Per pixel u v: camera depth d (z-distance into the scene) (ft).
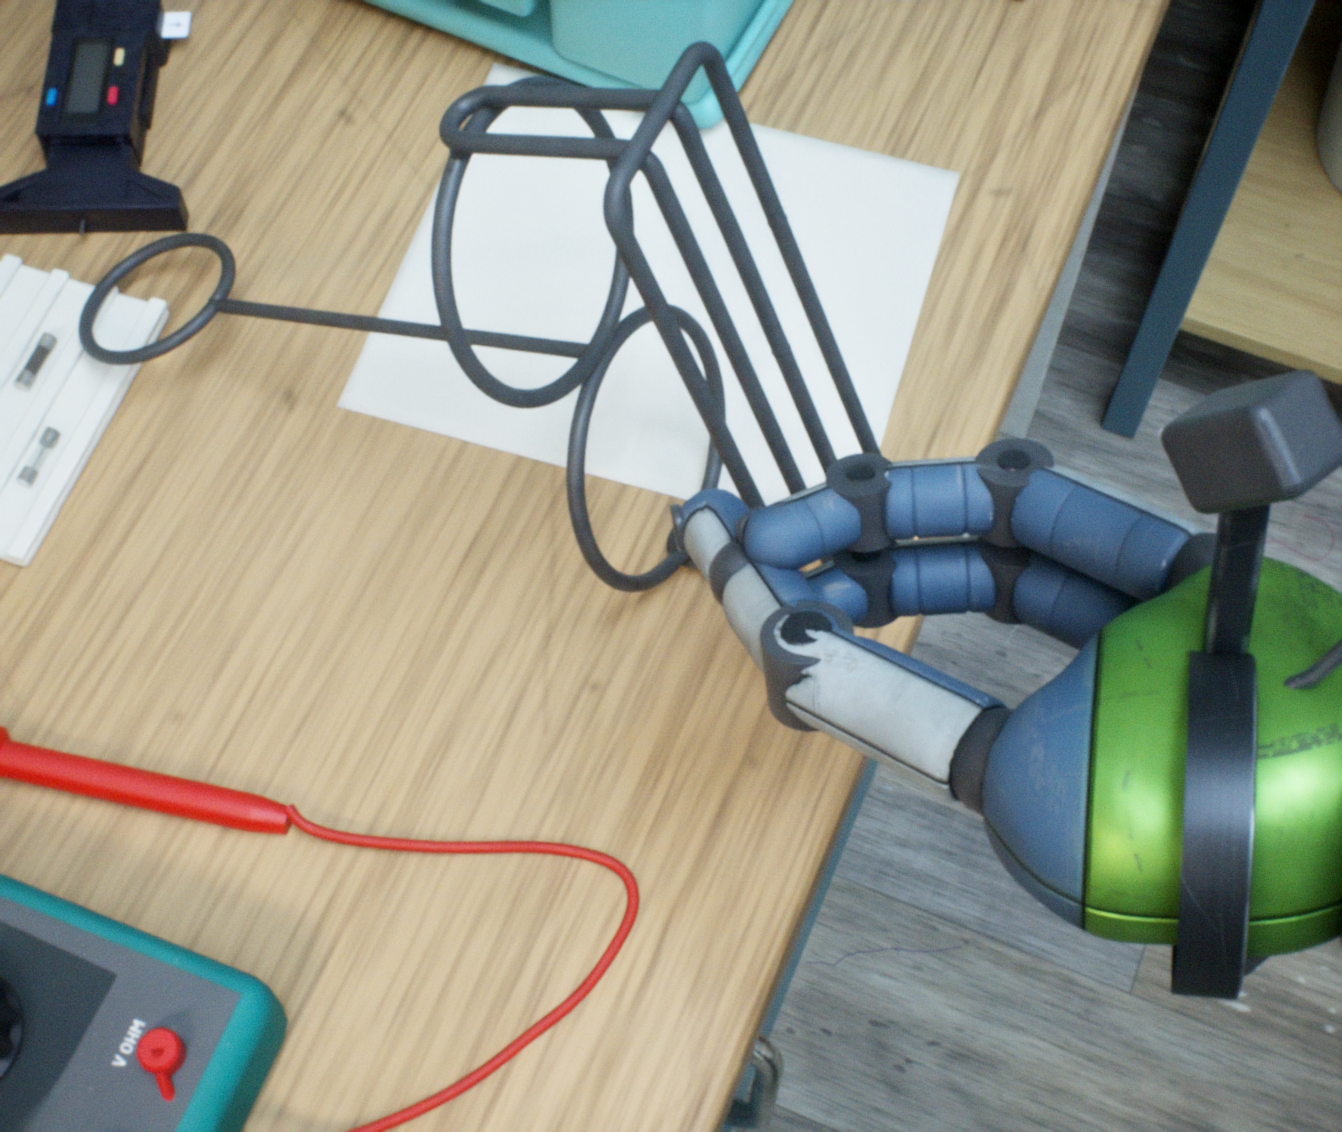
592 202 2.068
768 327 1.535
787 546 1.337
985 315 2.001
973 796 1.192
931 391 1.957
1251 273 4.932
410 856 1.723
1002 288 2.018
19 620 1.834
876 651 1.259
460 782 1.756
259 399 1.952
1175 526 1.266
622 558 1.866
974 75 2.157
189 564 1.863
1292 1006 4.564
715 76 1.399
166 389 1.958
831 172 2.087
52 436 1.895
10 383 1.942
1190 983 1.102
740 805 1.746
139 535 1.878
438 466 1.915
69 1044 1.524
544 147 1.376
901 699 1.224
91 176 2.033
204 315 1.872
